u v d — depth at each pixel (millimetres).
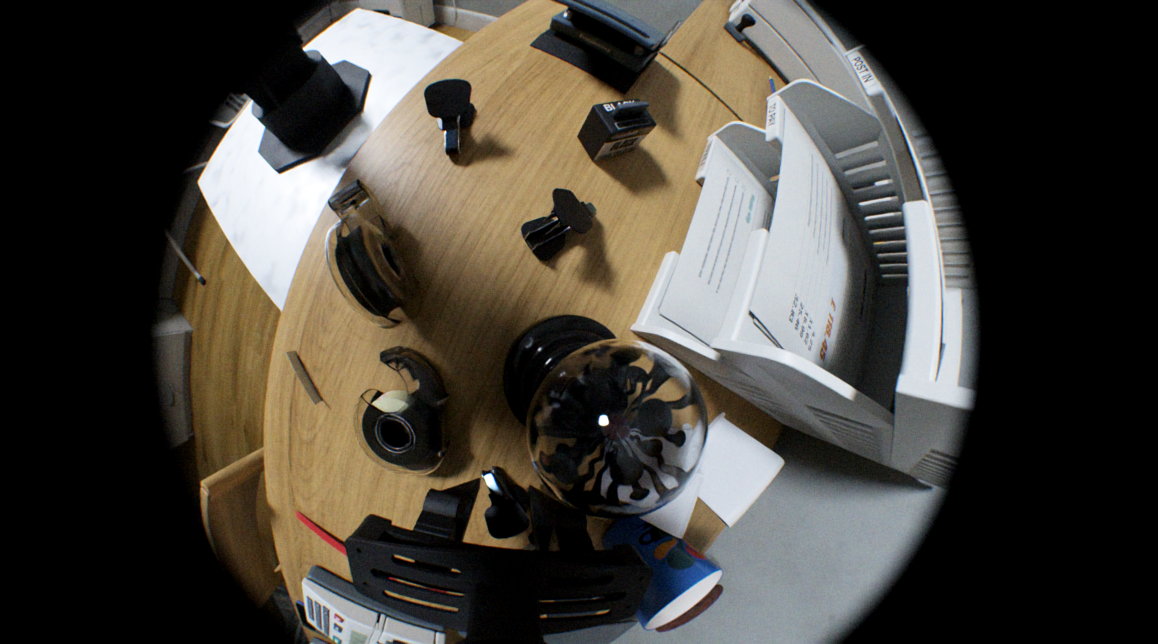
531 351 165
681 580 133
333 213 142
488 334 185
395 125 145
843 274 148
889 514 98
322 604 106
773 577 188
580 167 188
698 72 210
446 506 112
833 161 132
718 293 215
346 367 158
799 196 120
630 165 199
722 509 180
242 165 145
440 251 170
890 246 143
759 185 227
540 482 206
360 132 210
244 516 117
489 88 160
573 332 167
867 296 178
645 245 209
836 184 146
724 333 118
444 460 184
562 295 195
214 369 520
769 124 123
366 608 138
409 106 145
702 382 240
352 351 158
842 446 183
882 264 171
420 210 162
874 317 200
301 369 143
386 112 216
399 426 172
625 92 188
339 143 204
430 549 74
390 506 173
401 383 171
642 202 205
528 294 189
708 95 216
